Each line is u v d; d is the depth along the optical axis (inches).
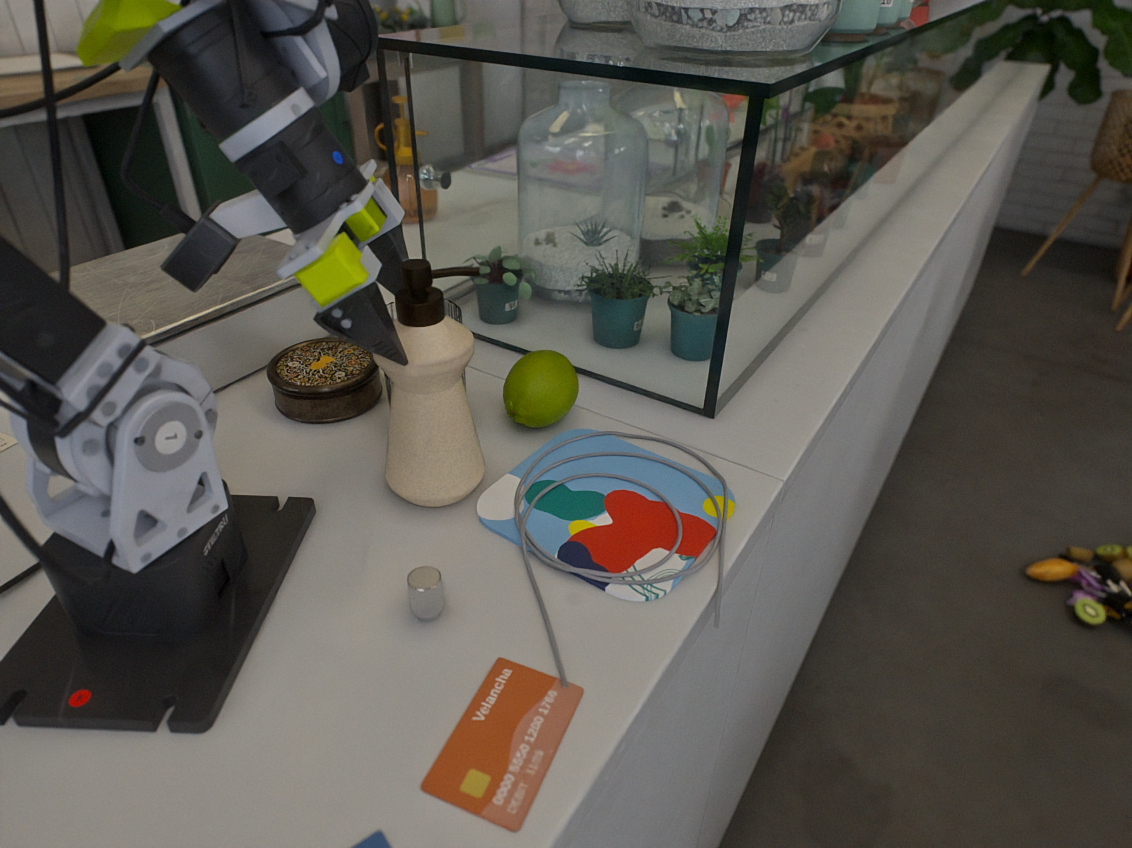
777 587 29.88
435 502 20.55
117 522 14.42
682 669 18.87
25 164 91.02
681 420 25.04
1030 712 56.44
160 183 91.68
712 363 24.09
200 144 84.73
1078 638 62.55
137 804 13.78
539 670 16.47
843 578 67.79
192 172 86.92
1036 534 73.41
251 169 15.32
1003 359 103.97
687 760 24.30
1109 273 132.01
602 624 17.60
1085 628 63.48
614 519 20.52
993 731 55.01
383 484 21.82
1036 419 91.10
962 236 58.36
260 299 26.51
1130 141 108.72
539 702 15.74
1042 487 79.76
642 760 18.25
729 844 47.76
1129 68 101.58
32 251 94.69
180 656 16.12
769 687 40.71
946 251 49.29
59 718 14.83
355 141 104.36
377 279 19.71
